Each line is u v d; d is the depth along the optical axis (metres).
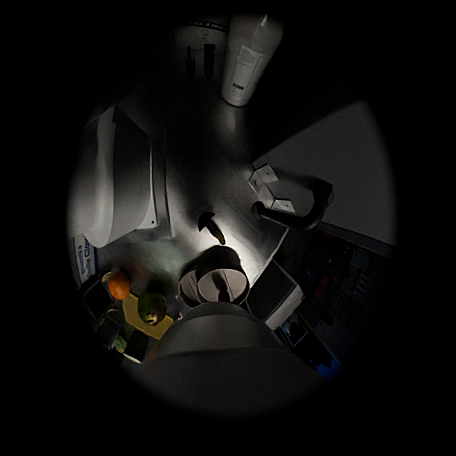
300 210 0.139
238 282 0.165
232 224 0.170
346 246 1.026
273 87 0.133
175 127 0.110
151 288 0.144
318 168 0.062
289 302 0.539
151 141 0.093
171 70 0.071
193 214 0.148
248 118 0.140
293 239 1.615
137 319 0.136
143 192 0.090
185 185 0.136
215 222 0.161
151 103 0.082
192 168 0.134
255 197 0.173
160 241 0.138
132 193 0.069
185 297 0.162
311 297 1.499
